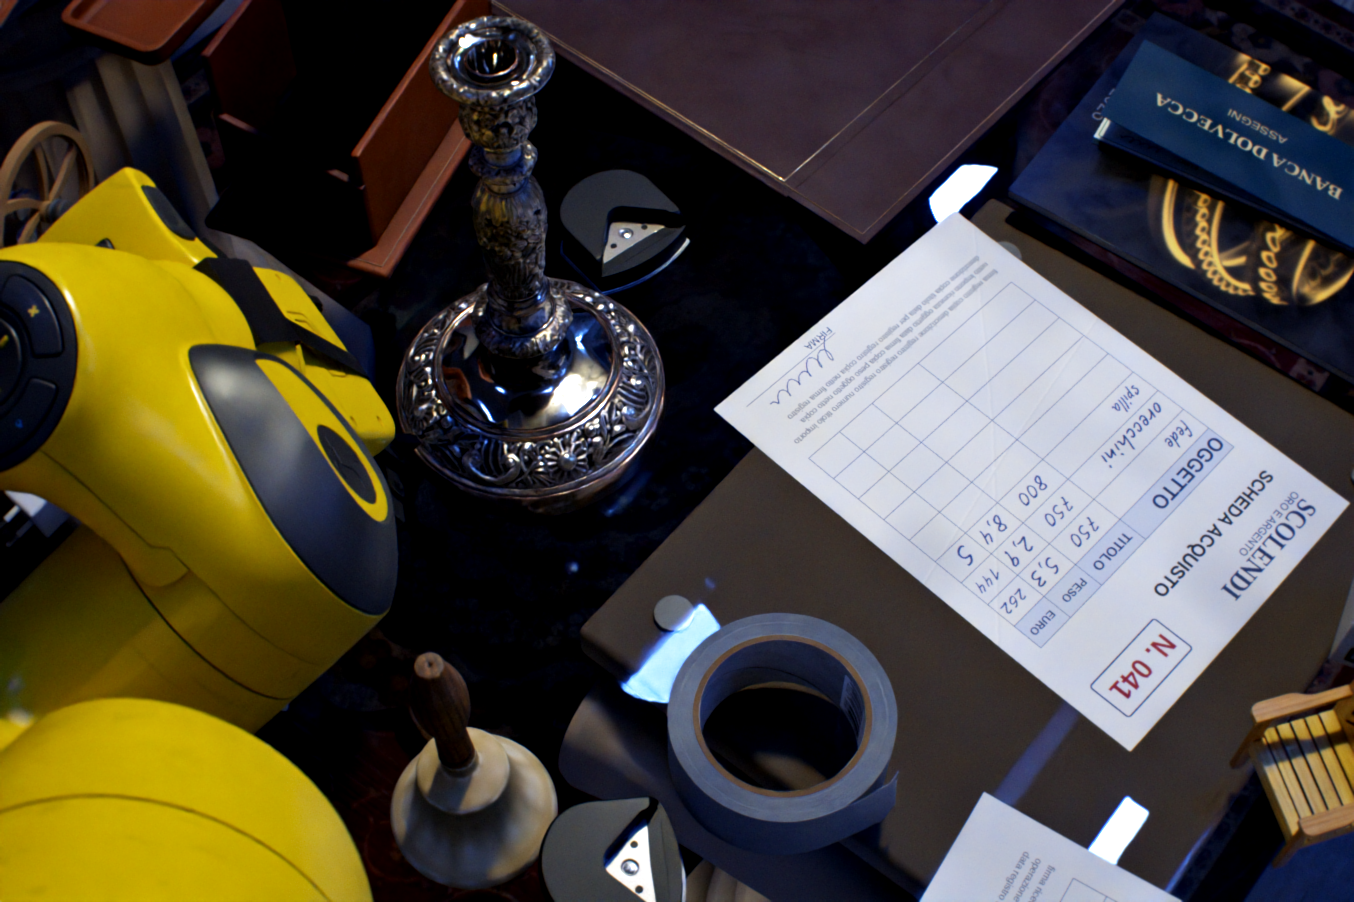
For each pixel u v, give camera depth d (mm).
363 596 576
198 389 565
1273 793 820
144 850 325
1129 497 954
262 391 573
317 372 752
